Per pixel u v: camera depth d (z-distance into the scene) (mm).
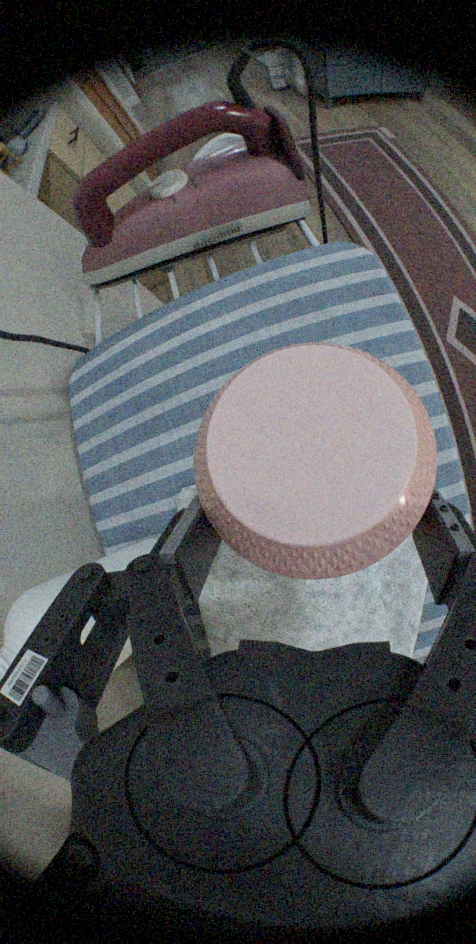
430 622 232
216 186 180
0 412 234
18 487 246
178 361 265
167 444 275
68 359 355
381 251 938
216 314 253
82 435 299
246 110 112
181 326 262
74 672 57
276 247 1042
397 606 223
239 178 174
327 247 222
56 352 331
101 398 289
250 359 250
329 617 220
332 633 221
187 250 249
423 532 94
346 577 215
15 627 118
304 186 182
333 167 911
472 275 850
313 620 224
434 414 219
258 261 256
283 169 166
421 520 96
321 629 223
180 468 273
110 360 283
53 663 51
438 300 911
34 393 286
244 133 135
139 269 268
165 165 1108
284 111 893
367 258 215
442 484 222
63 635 57
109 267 254
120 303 526
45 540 267
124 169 140
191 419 267
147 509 285
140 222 204
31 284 280
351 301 225
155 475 280
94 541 342
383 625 219
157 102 1054
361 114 794
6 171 292
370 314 222
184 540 89
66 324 355
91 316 421
